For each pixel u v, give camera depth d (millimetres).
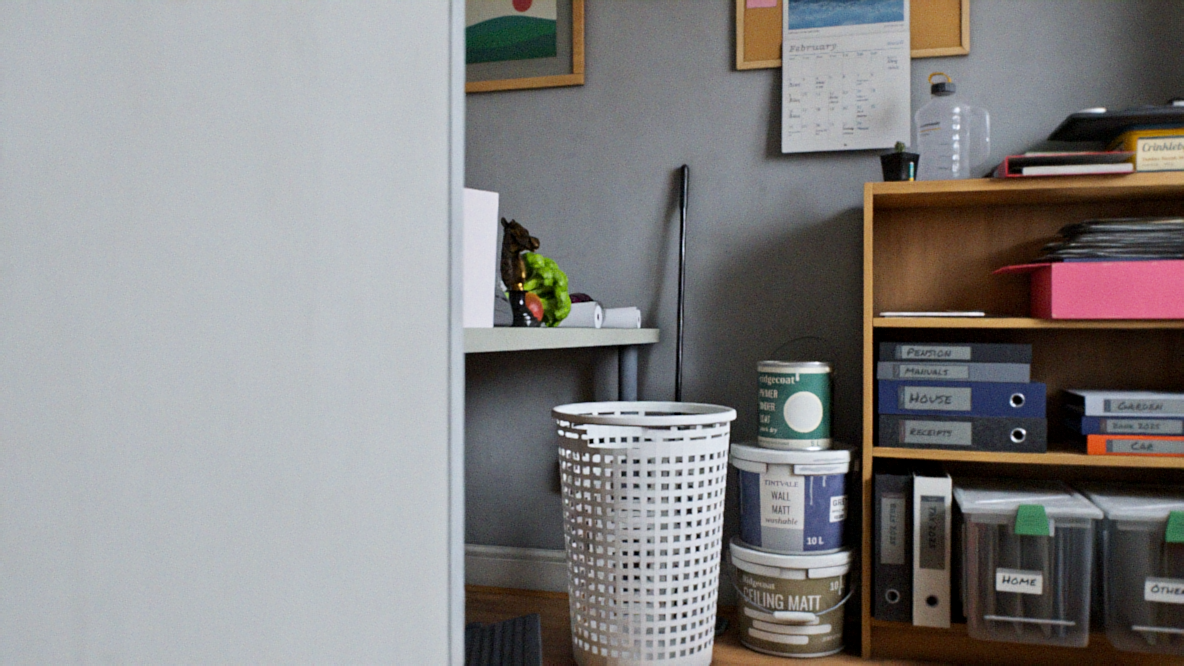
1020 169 2151
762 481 2130
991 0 2302
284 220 394
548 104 2613
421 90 516
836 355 2224
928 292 2321
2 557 264
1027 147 2282
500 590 2630
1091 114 1990
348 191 443
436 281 535
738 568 2196
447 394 550
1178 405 1945
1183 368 2169
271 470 386
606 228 2569
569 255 2598
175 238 331
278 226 390
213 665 351
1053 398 2245
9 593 266
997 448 2040
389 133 481
